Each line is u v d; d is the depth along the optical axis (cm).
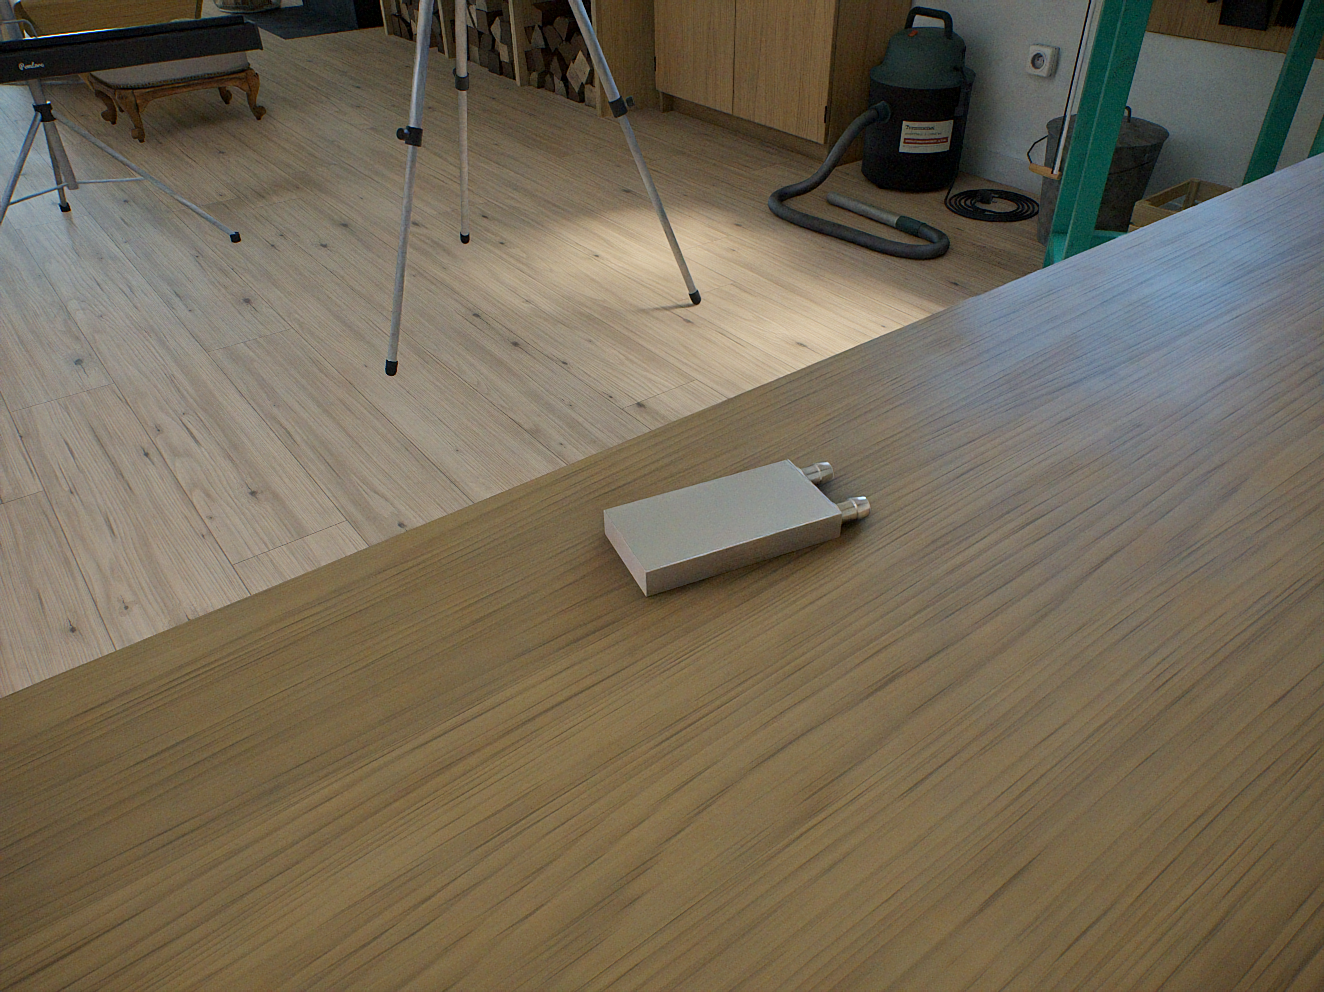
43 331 227.1
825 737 29.6
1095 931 24.6
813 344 218.3
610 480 40.6
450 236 272.6
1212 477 40.3
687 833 27.0
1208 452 41.8
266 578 155.9
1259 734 29.6
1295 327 51.0
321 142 344.4
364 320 230.5
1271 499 39.1
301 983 23.8
